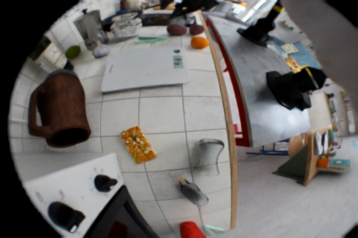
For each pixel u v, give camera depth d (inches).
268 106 11.85
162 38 9.20
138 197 6.98
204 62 10.81
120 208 3.74
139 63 7.87
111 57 6.86
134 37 8.37
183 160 8.87
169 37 9.95
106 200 3.07
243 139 11.84
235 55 11.65
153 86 8.83
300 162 21.39
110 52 7.34
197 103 9.90
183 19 11.07
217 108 10.45
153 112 8.61
